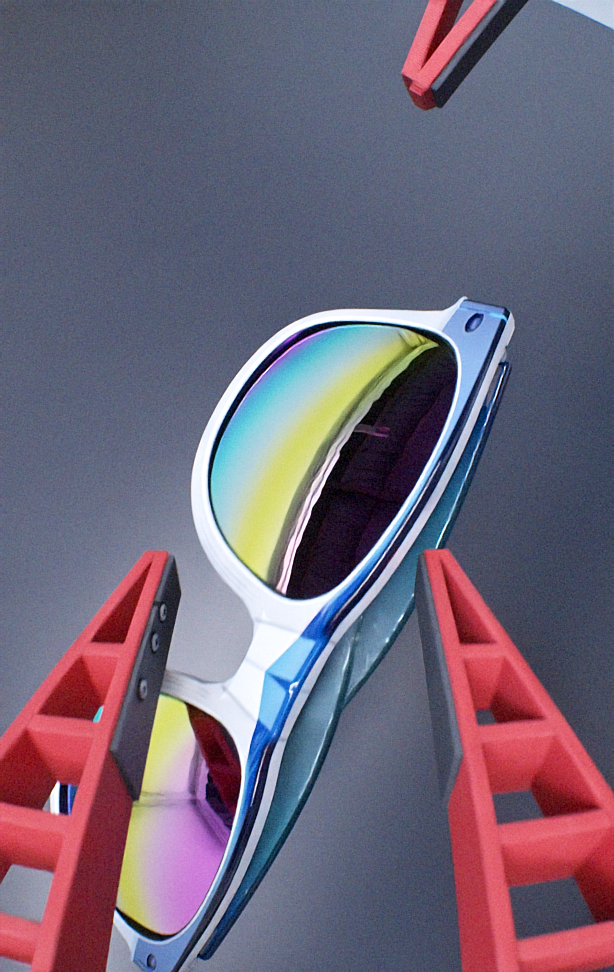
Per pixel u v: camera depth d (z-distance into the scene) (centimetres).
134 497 33.6
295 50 48.4
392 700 30.8
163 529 33.1
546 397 37.0
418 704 30.8
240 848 8.6
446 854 28.2
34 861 6.6
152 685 8.9
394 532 9.2
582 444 36.1
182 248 39.3
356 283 38.9
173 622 10.4
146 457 34.4
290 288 38.5
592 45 54.6
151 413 35.3
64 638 30.9
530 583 33.1
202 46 48.4
